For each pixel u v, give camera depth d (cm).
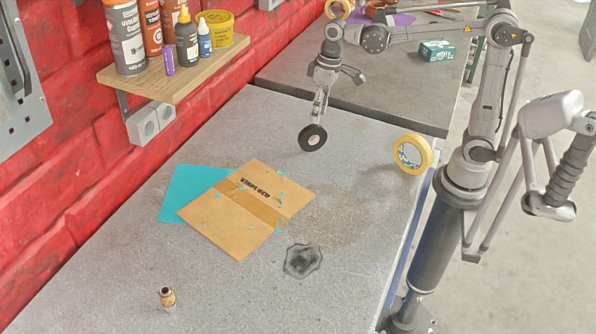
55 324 79.4
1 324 78.6
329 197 111.3
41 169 81.3
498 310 186.0
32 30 69.0
